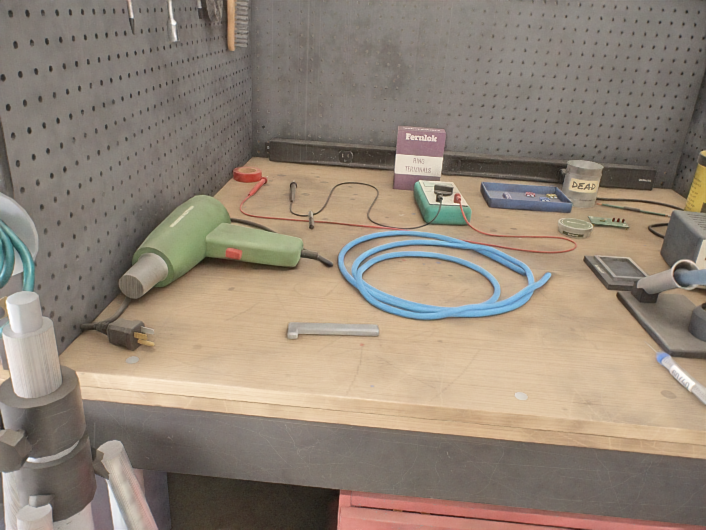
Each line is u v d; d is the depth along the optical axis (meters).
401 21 1.329
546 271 0.931
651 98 1.355
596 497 0.641
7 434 0.442
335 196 1.219
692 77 1.331
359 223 1.080
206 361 0.648
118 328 0.652
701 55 1.312
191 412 0.635
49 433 0.471
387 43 1.349
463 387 0.633
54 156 0.601
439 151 1.251
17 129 0.538
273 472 0.660
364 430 0.627
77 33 0.625
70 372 0.500
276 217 1.082
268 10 1.342
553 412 0.602
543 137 1.408
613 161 1.418
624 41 1.312
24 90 0.543
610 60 1.329
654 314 0.791
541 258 0.979
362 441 0.634
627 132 1.389
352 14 1.330
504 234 1.073
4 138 0.531
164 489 1.405
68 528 0.520
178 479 1.741
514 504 0.653
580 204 1.246
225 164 1.239
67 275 0.646
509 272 0.918
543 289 0.869
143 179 0.827
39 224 0.585
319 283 0.843
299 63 1.381
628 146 1.402
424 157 1.259
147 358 0.647
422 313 0.759
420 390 0.623
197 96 1.025
